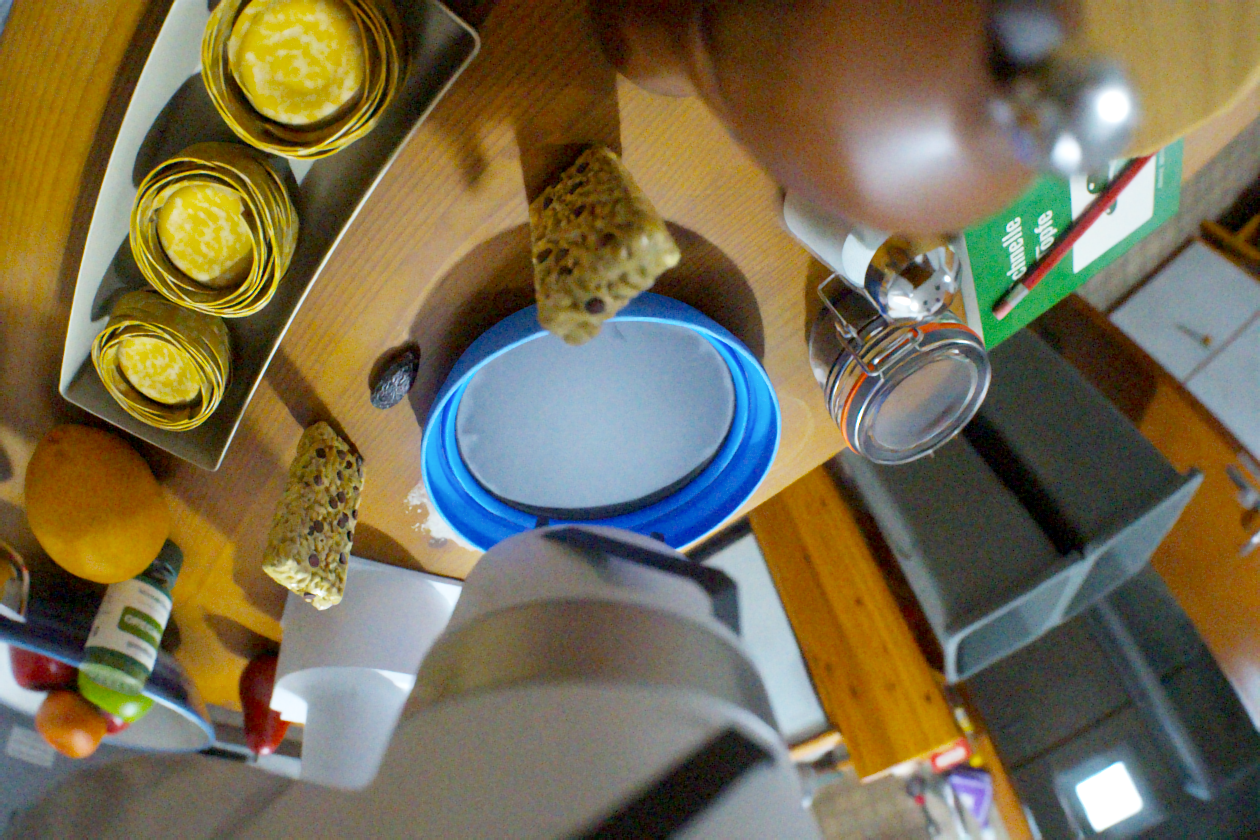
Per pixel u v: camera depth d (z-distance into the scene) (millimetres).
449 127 169
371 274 200
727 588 98
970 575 785
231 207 145
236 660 401
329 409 241
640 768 56
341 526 226
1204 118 62
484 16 146
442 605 353
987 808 1281
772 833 52
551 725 61
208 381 183
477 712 65
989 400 947
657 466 308
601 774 54
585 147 184
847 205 63
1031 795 2592
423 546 327
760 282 240
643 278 132
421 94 158
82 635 247
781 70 52
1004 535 786
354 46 124
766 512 1815
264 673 367
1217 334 1213
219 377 182
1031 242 230
